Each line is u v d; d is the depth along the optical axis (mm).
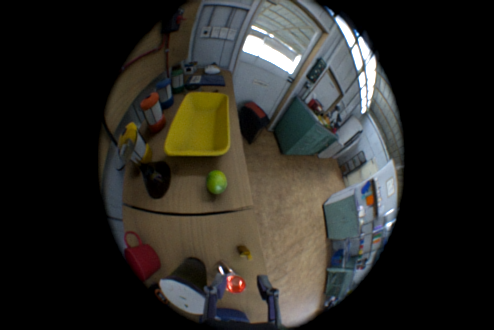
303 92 1179
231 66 722
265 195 1224
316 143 1506
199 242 153
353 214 747
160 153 197
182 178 205
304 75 866
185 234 147
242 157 307
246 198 252
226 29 332
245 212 233
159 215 132
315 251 1003
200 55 517
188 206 183
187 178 212
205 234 169
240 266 154
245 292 106
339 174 2832
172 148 189
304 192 1518
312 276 688
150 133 197
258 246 198
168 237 119
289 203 1300
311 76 845
